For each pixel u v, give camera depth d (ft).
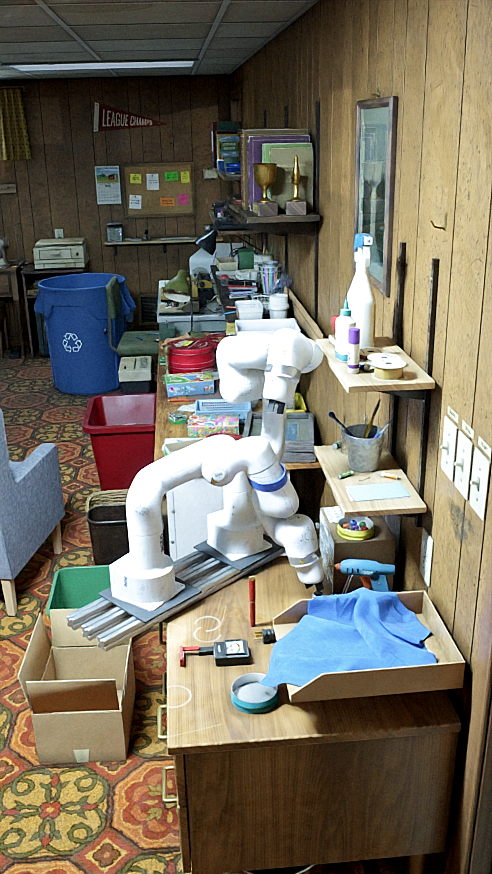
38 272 21.165
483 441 4.627
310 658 5.237
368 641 5.362
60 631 8.734
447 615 5.443
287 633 5.622
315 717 5.157
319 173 9.290
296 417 10.429
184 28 11.098
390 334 6.554
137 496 5.953
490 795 4.953
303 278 10.864
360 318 5.981
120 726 7.866
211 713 5.214
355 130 7.383
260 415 10.456
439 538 5.540
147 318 23.515
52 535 11.847
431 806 5.364
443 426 5.336
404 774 5.236
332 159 8.503
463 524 5.035
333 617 5.677
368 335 6.030
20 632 10.124
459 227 4.833
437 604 5.656
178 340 13.303
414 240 5.758
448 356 5.163
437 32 5.010
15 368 21.281
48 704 7.715
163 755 8.088
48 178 21.868
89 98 21.222
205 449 6.165
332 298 8.916
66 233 22.442
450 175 4.936
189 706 5.282
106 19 9.945
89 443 16.130
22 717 8.648
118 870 6.817
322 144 9.011
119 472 13.092
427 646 5.444
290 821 5.301
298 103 10.500
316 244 9.596
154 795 7.598
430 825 5.429
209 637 5.994
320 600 5.672
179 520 9.823
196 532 9.903
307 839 5.376
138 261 22.898
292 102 10.997
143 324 23.534
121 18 9.895
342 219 8.168
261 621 6.173
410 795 5.310
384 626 5.540
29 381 20.160
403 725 5.067
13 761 8.038
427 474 5.745
